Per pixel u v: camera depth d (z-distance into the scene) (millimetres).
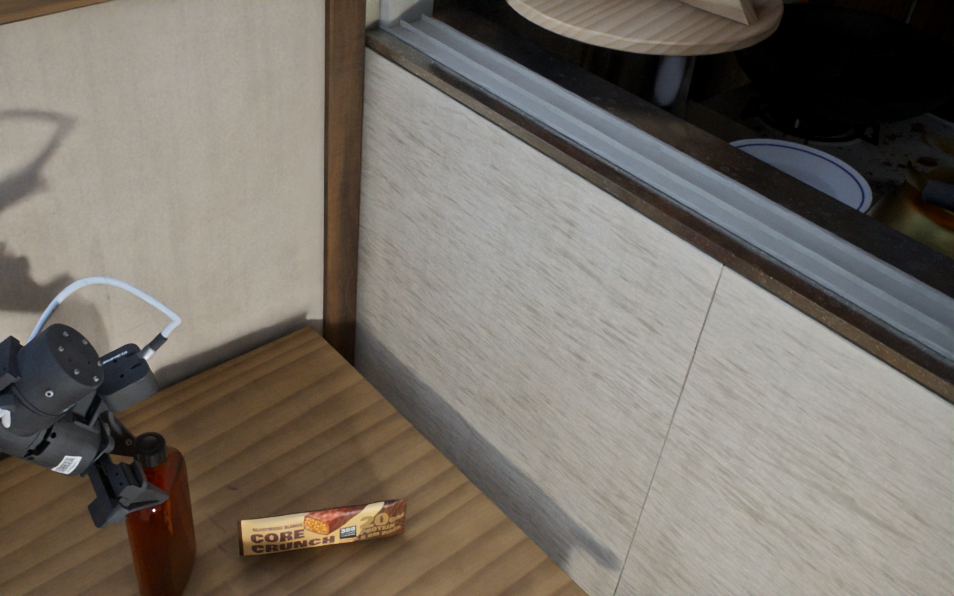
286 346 1345
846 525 840
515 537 1105
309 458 1187
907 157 1463
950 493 748
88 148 1029
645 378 981
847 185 1158
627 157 948
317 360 1325
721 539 974
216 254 1221
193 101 1079
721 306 867
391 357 1399
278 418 1237
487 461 1286
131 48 998
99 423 854
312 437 1214
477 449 1296
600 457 1086
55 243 1067
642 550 1084
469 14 1224
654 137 982
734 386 888
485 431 1263
